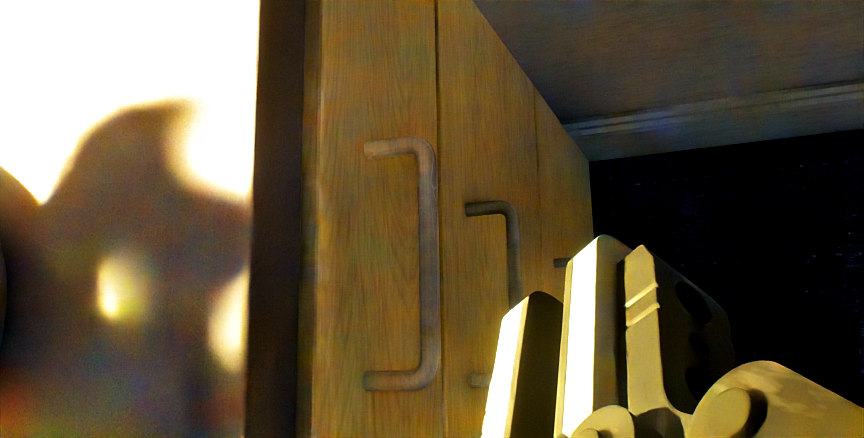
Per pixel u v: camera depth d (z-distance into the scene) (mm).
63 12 381
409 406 425
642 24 779
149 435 308
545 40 812
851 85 934
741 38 815
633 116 1029
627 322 99
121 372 320
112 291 331
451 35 561
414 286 449
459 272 525
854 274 1022
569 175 935
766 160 1094
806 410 59
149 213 333
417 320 448
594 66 881
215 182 323
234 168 320
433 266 377
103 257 337
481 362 549
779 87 954
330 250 359
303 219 356
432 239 380
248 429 295
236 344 302
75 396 327
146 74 351
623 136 1076
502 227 636
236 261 310
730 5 743
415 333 443
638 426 77
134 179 340
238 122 325
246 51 331
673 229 1122
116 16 366
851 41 827
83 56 369
